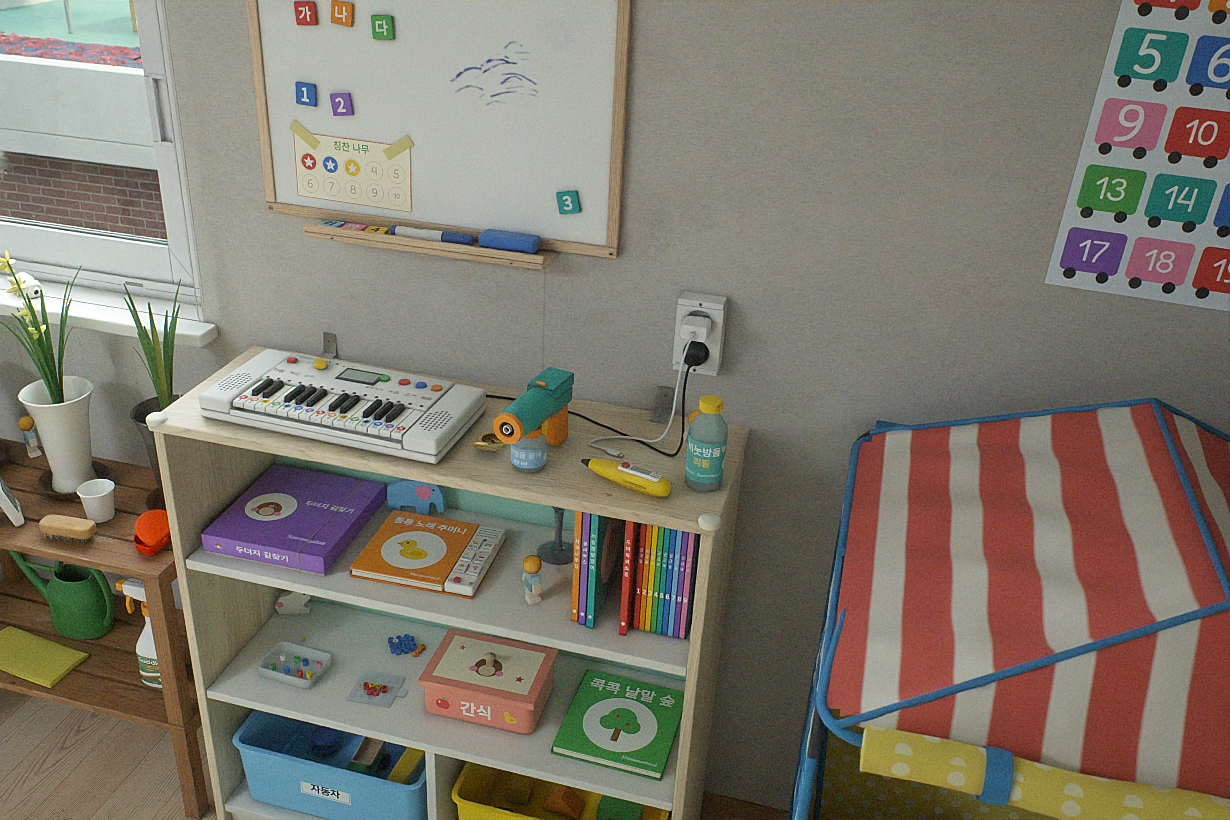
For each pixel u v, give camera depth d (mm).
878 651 1164
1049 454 1409
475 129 1654
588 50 1557
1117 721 1039
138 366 2048
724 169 1592
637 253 1685
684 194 1624
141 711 2011
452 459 1613
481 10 1573
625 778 1789
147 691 2058
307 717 1887
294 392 1680
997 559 1248
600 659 2036
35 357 1915
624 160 1626
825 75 1498
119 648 2163
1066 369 1587
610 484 1571
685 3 1506
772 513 1823
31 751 2228
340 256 1828
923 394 1662
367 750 2137
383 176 1727
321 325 1898
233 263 1890
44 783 2156
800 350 1683
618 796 1772
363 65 1657
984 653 1107
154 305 2015
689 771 1734
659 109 1579
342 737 2216
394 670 1994
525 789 2065
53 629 2202
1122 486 1265
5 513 1967
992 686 1055
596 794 2114
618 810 2029
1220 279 1476
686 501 1540
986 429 1517
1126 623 1058
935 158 1508
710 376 1743
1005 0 1400
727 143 1574
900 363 1650
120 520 1959
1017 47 1420
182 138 1774
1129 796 974
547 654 1935
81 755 2225
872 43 1465
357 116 1696
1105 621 1078
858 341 1652
